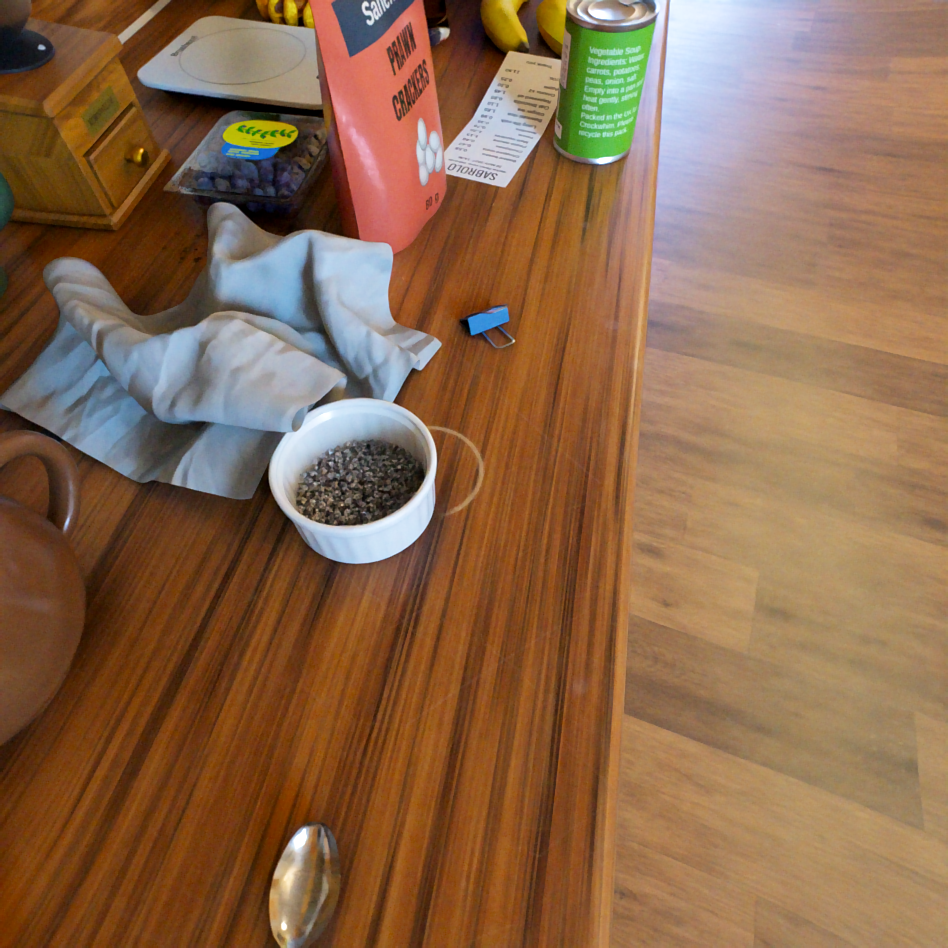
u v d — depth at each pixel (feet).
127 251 1.685
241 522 1.205
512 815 0.920
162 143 1.997
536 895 0.866
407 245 1.689
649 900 3.323
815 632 4.137
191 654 1.060
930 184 7.032
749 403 5.265
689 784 3.630
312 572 1.143
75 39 1.649
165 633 1.081
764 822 3.522
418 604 1.105
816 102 8.122
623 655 1.062
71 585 0.940
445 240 1.708
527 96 2.087
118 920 0.860
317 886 0.868
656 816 3.540
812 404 5.252
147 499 1.237
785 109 8.043
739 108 8.078
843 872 3.400
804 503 4.701
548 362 1.443
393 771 0.954
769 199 6.935
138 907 0.866
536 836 0.905
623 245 1.687
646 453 4.978
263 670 1.043
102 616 1.100
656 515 4.649
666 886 3.357
